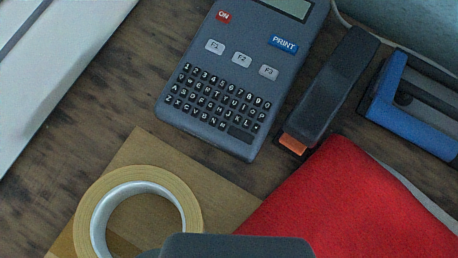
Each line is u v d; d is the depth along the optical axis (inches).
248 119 17.34
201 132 17.41
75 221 15.16
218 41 18.24
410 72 18.56
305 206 16.79
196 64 18.00
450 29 18.90
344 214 16.93
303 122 16.42
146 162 17.90
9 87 14.61
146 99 18.91
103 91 18.94
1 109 14.84
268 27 18.41
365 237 16.97
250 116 17.42
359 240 16.90
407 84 17.23
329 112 16.56
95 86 18.99
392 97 16.40
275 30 18.38
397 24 20.52
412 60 18.11
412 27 20.13
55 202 17.40
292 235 16.23
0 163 16.51
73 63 17.59
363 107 18.93
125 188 15.98
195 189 17.66
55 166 17.85
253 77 17.88
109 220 17.13
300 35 18.33
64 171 17.80
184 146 18.35
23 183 17.57
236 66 17.99
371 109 15.91
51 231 17.05
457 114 16.96
